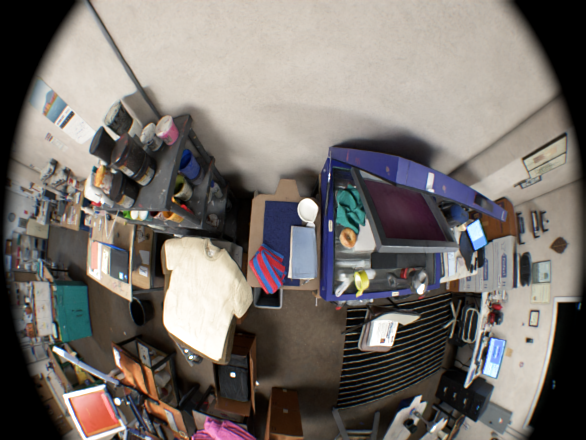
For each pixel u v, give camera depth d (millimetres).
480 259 1219
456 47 201
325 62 483
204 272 923
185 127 625
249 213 1906
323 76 546
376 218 696
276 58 476
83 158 593
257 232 956
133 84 373
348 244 878
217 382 1238
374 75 491
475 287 1309
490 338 1021
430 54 297
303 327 1757
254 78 560
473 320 1235
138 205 551
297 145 1011
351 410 1591
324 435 1494
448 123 558
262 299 1676
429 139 730
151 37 231
